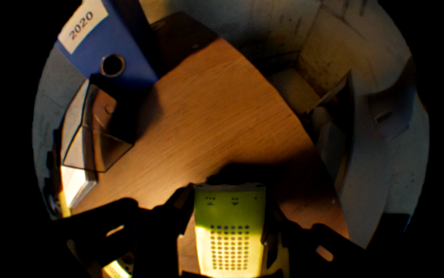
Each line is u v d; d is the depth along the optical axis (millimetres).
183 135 117
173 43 168
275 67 969
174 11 261
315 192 97
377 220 134
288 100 956
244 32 511
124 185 101
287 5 373
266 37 597
